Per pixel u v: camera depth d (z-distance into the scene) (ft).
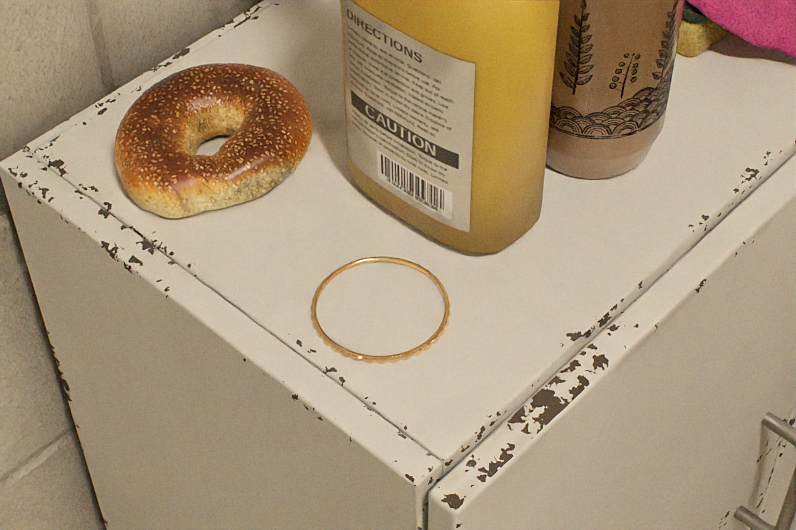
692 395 2.500
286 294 2.182
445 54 1.955
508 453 1.981
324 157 2.400
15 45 2.352
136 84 2.544
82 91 2.523
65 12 2.398
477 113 2.005
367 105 2.157
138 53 2.588
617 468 2.381
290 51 2.604
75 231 2.313
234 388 2.207
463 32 1.912
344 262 2.228
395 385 2.055
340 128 2.452
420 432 1.996
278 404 2.116
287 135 2.320
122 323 2.404
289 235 2.272
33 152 2.425
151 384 2.471
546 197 2.325
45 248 2.468
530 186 2.169
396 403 2.032
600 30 2.099
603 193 2.330
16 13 2.319
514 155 2.081
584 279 2.197
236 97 2.376
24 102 2.432
